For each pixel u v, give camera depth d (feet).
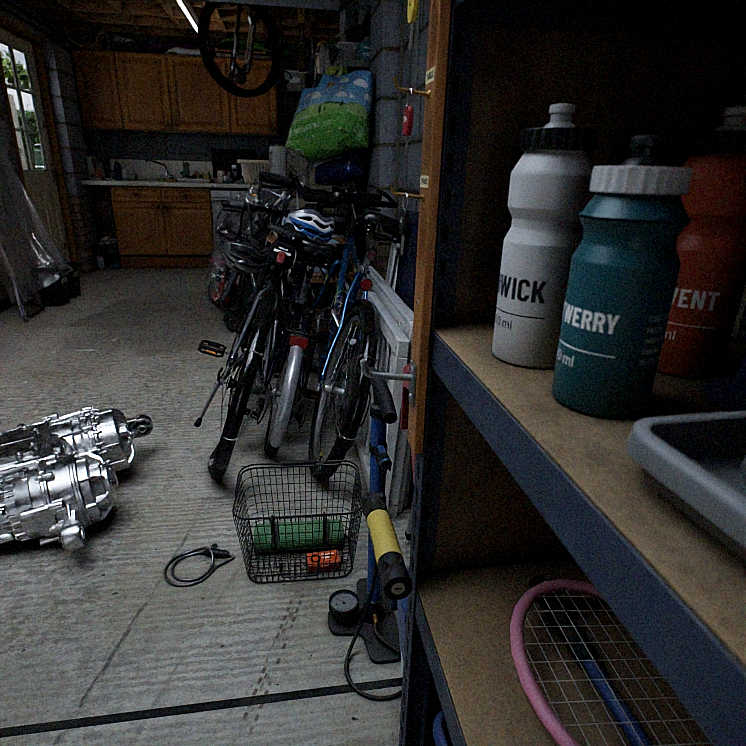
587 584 2.320
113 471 5.402
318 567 4.670
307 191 8.229
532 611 2.170
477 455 2.394
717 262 1.459
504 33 1.804
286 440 7.320
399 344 4.980
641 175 1.127
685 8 1.842
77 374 9.418
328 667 3.994
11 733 3.472
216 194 18.575
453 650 2.141
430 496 2.408
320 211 8.421
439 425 2.284
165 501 5.919
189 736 3.484
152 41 18.364
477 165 1.944
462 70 1.806
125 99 17.950
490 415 1.453
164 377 9.388
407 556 5.170
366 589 4.695
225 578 4.832
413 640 2.707
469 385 1.617
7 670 3.903
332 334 7.848
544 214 1.483
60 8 15.233
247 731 3.525
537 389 1.481
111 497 5.280
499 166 1.958
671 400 1.431
